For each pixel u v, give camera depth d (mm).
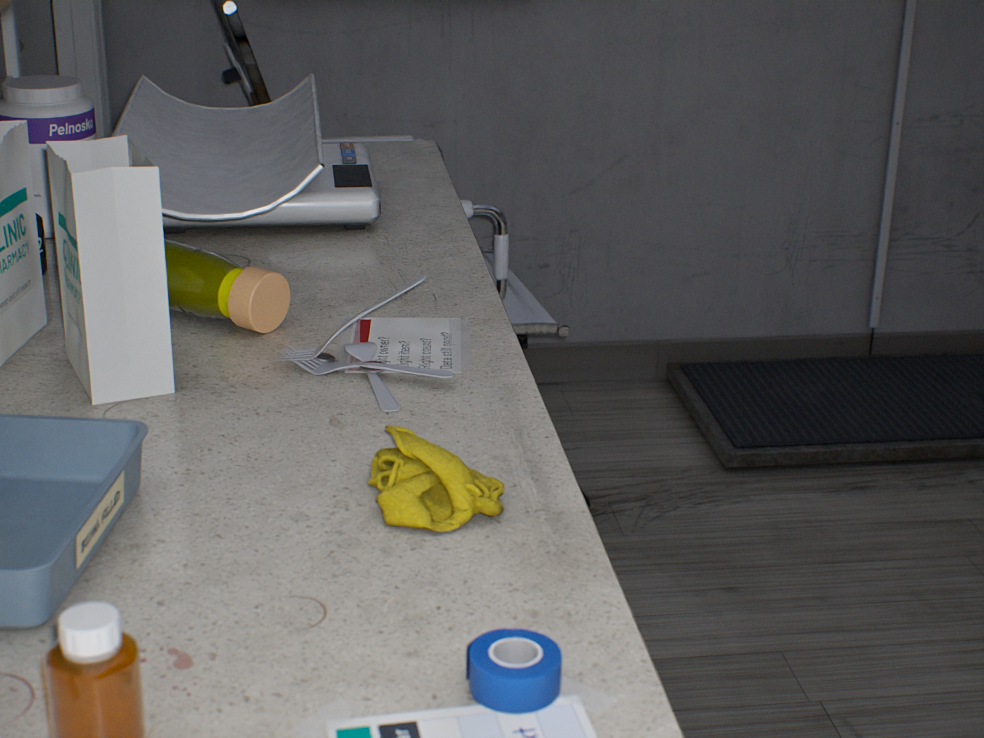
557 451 1195
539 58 3467
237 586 988
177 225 1723
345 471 1154
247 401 1279
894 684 2523
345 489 1125
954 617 2729
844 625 2697
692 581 2835
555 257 3652
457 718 853
